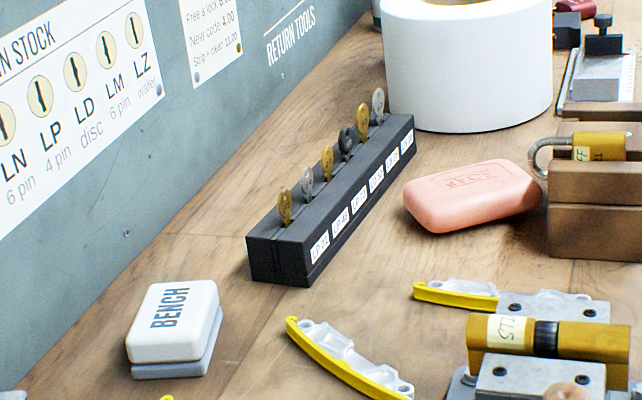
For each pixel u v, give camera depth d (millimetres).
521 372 398
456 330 560
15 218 554
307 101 950
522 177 673
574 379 390
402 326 570
